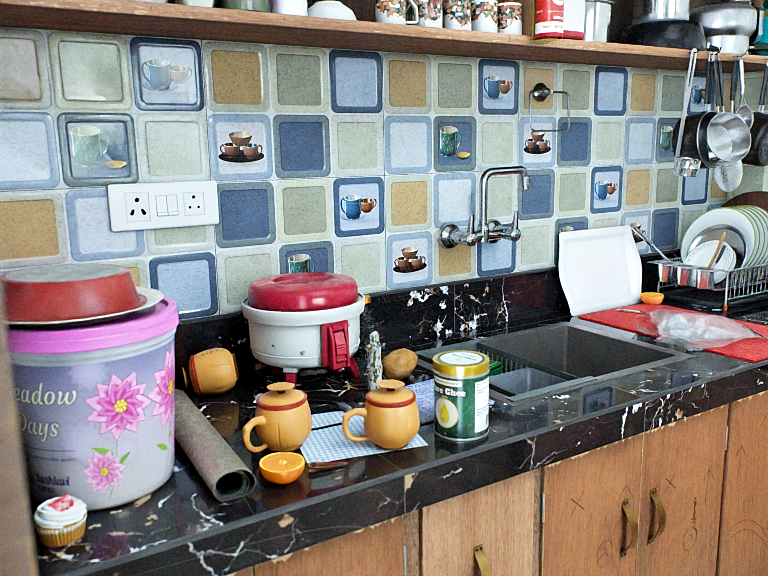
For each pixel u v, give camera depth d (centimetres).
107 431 102.0
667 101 236.2
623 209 232.9
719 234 233.8
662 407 150.1
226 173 159.9
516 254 210.8
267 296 146.0
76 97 141.3
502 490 131.8
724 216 234.9
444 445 125.3
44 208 141.2
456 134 192.3
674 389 151.8
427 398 147.7
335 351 145.9
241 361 167.3
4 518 37.4
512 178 205.4
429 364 171.2
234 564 101.4
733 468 173.3
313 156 170.7
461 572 129.5
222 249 162.2
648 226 241.0
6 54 133.8
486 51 179.8
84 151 143.6
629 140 229.3
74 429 100.4
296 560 109.9
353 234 179.9
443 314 197.6
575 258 222.0
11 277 102.2
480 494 128.9
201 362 149.2
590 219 225.3
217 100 156.3
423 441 126.9
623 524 153.4
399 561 121.1
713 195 257.8
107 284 102.7
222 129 157.9
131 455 105.0
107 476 103.6
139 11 121.8
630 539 155.6
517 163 205.5
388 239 185.7
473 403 125.8
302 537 106.9
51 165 140.7
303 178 170.4
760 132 216.5
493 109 197.6
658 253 243.8
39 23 130.2
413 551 123.5
